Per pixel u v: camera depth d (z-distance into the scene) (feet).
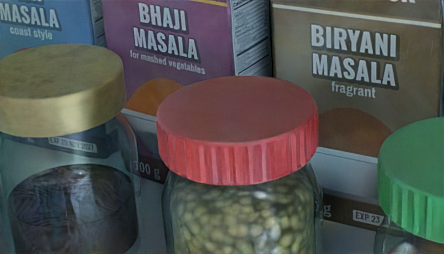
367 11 1.268
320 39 1.320
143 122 1.540
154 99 1.505
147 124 1.537
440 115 1.292
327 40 1.316
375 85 1.311
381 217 1.396
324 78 1.344
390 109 1.315
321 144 1.393
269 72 1.474
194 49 1.416
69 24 1.562
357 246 1.386
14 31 1.625
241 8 1.375
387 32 1.267
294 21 1.329
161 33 1.441
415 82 1.279
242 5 1.376
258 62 1.441
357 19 1.280
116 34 1.498
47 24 1.584
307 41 1.332
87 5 1.532
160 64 1.469
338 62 1.322
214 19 1.371
